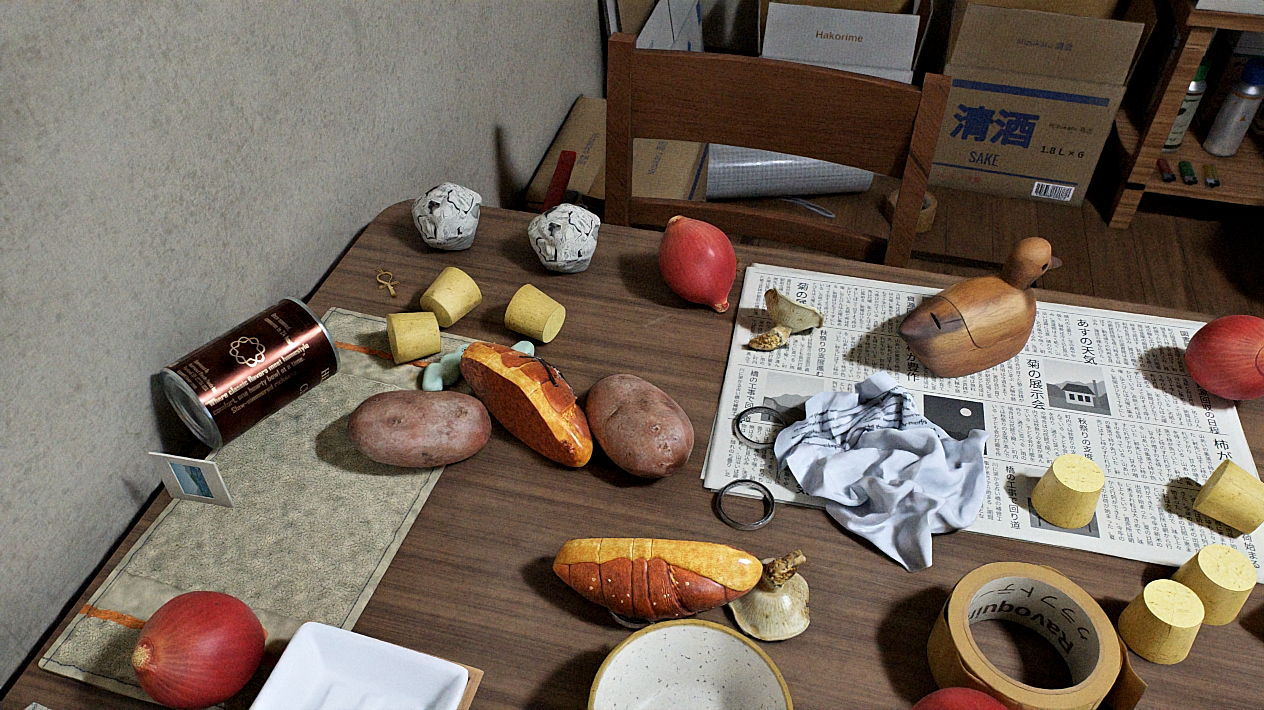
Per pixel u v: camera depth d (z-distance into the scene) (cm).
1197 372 80.4
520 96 147.8
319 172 94.8
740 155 218.5
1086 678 60.6
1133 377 84.0
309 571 69.4
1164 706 62.6
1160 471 76.4
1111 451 77.9
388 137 107.7
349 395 82.1
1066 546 71.3
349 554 70.5
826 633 66.3
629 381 76.5
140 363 74.3
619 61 114.0
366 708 59.6
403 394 74.3
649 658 60.6
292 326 77.5
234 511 73.3
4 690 66.8
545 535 72.2
